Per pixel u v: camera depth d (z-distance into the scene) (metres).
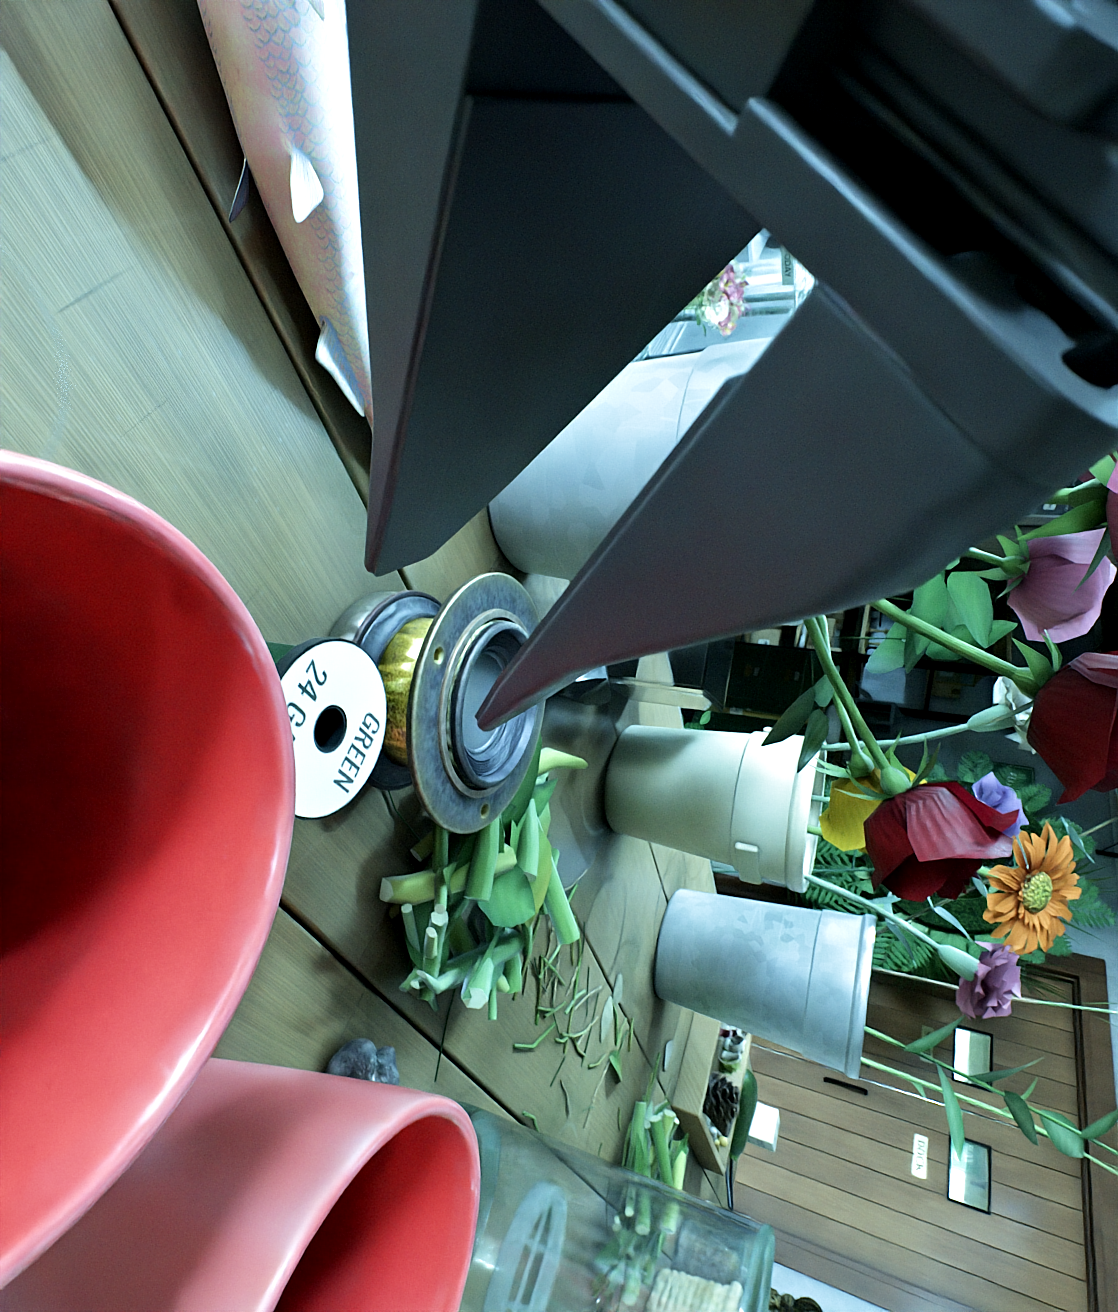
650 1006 0.772
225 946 0.133
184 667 0.132
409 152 0.074
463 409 0.100
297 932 0.284
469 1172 0.223
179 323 0.213
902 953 2.567
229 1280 0.152
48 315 0.182
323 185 0.220
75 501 0.097
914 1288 2.947
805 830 0.501
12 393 0.177
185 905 0.138
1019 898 0.410
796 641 4.732
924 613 0.284
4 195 0.171
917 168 0.060
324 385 0.267
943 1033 0.617
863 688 4.974
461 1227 0.225
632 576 0.075
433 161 0.072
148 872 0.141
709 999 0.740
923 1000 3.705
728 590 0.066
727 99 0.051
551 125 0.074
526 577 0.423
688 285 0.111
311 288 0.240
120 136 0.193
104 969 0.134
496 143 0.071
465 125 0.068
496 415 0.106
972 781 2.915
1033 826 2.677
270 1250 0.154
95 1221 0.172
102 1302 0.159
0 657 0.144
